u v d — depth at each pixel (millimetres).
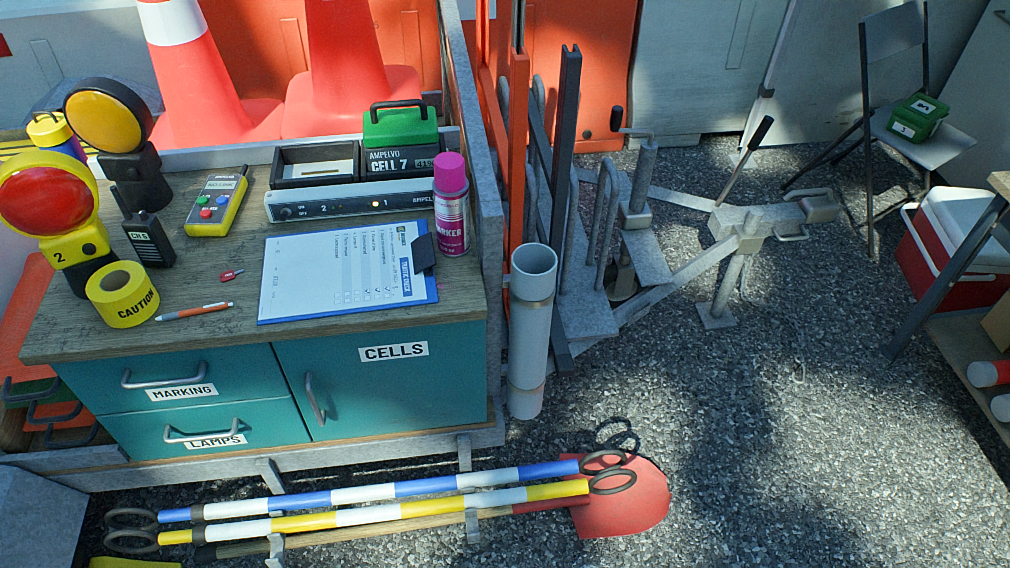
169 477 1427
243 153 1376
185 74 1665
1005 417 1726
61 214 1013
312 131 1763
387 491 1511
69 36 2281
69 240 1049
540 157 1538
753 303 2302
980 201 2216
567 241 1604
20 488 1286
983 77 2486
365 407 1337
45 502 1323
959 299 2199
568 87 1213
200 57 1664
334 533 1669
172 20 1570
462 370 1289
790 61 2580
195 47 1642
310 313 1108
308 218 1272
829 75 2657
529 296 1172
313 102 1841
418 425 1421
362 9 1643
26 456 1306
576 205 1518
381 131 1242
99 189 1342
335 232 1249
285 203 1235
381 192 1254
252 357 1161
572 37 2597
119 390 1175
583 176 2173
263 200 1321
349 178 1276
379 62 1773
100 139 1169
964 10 2496
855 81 2695
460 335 1204
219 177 1318
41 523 1296
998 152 2459
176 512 1463
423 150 1271
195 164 1377
